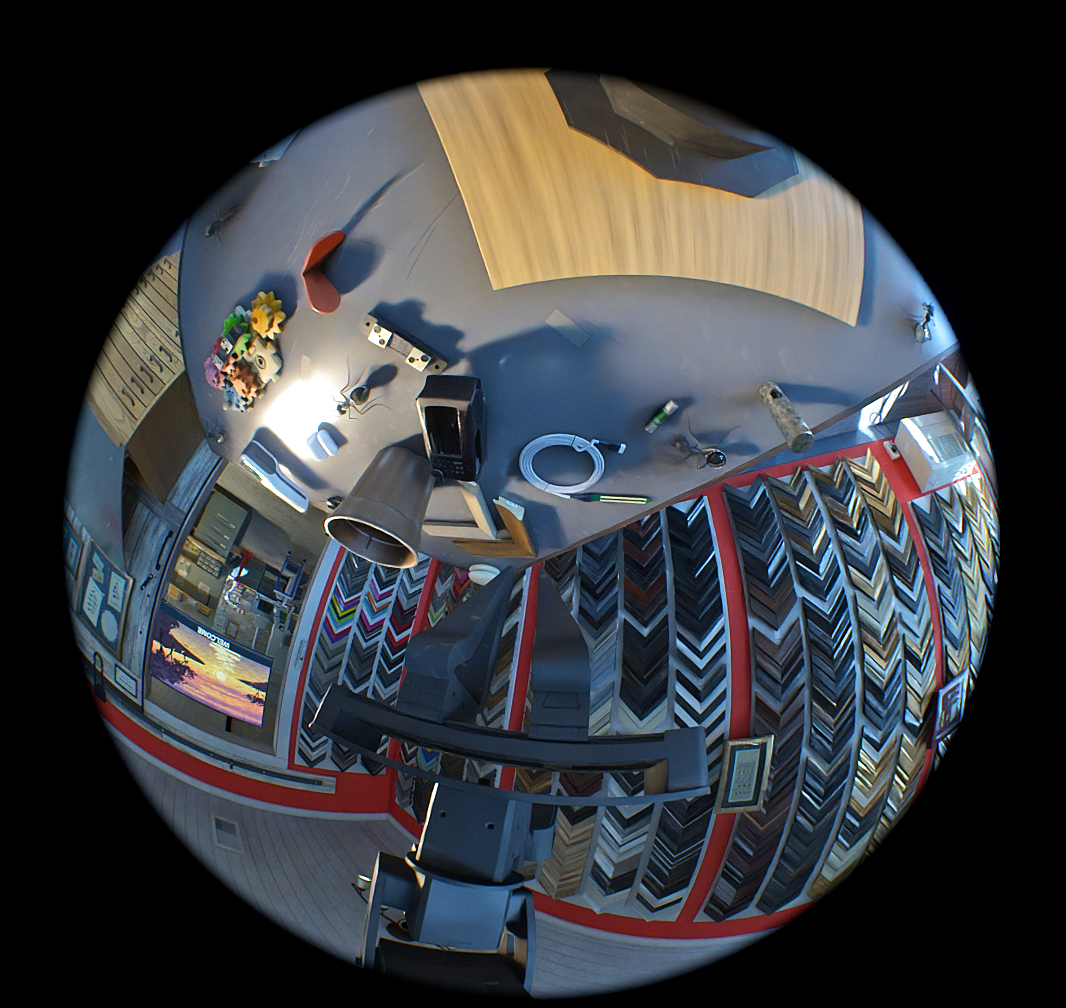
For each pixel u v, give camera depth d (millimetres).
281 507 2595
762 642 859
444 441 380
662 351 247
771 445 309
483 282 207
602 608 1415
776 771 537
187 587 1962
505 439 399
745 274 132
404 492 399
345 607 1786
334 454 432
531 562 755
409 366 300
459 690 101
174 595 1665
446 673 93
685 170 59
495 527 615
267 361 252
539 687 88
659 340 237
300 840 582
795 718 606
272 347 235
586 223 136
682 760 61
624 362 270
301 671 1400
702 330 212
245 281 130
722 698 856
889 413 589
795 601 825
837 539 791
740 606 1017
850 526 739
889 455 629
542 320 241
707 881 353
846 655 571
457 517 605
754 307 166
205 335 168
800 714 600
